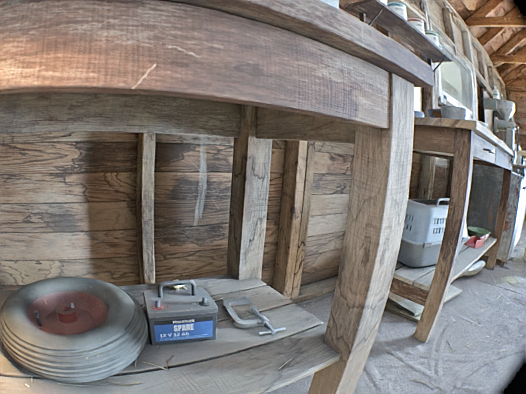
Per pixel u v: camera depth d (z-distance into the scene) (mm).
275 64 356
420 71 468
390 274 567
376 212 525
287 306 818
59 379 368
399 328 1046
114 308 566
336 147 1391
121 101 759
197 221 1101
